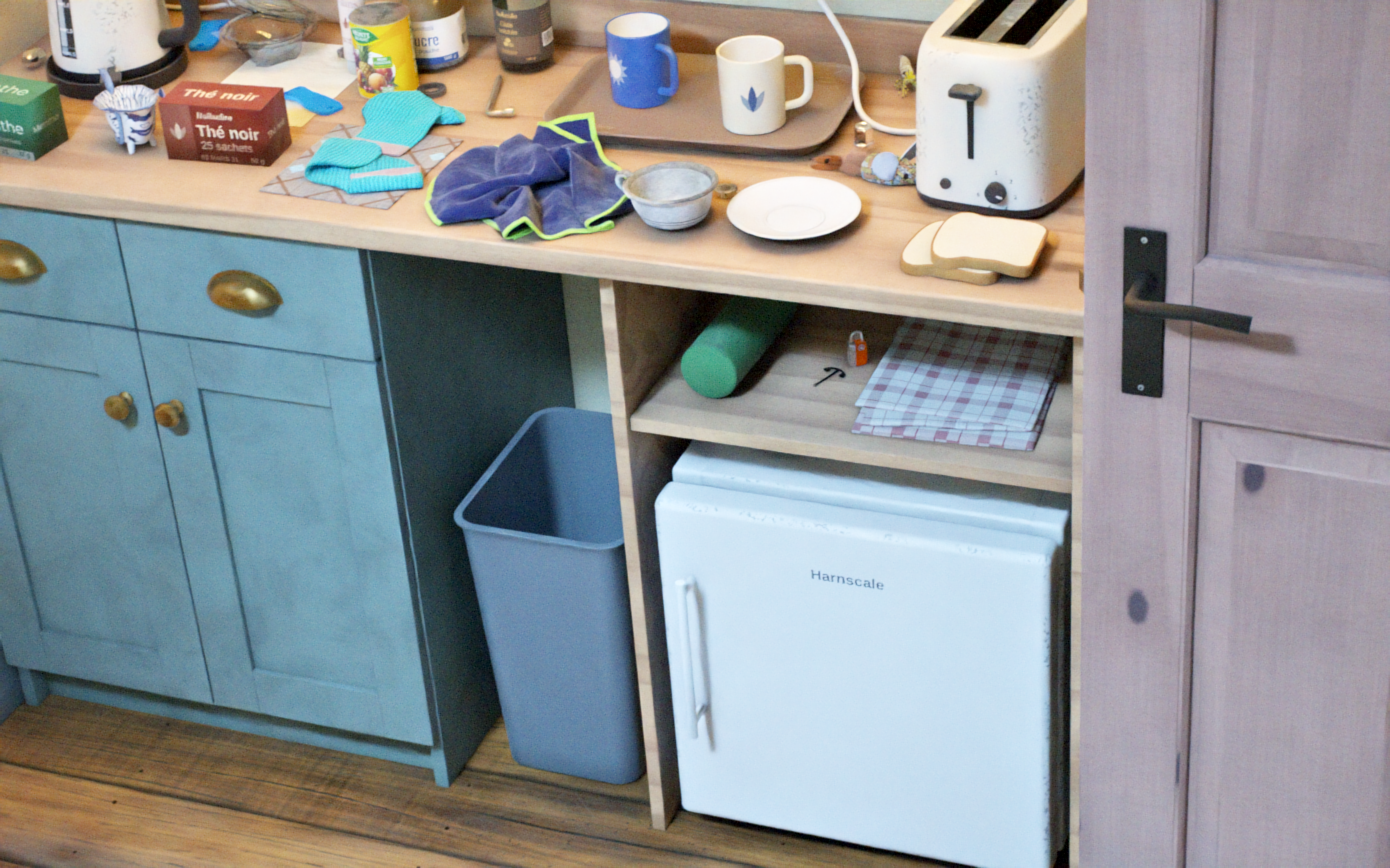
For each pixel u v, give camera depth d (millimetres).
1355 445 2502
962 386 3068
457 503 3396
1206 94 2369
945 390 3063
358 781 3516
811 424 3034
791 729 3216
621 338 3018
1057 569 2995
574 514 3596
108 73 3324
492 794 3475
